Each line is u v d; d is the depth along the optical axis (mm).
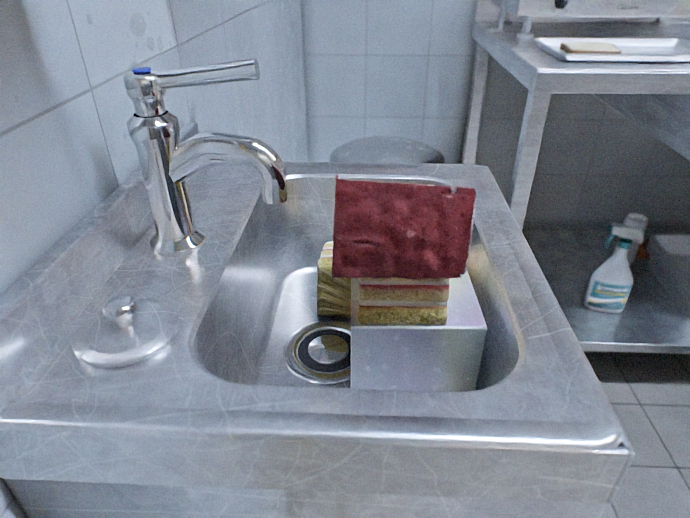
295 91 1423
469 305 391
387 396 287
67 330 335
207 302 367
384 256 319
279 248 583
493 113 1663
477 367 389
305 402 283
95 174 395
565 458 260
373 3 1502
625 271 1348
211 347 366
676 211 1824
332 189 574
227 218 475
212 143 375
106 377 300
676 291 1443
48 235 339
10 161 302
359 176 567
